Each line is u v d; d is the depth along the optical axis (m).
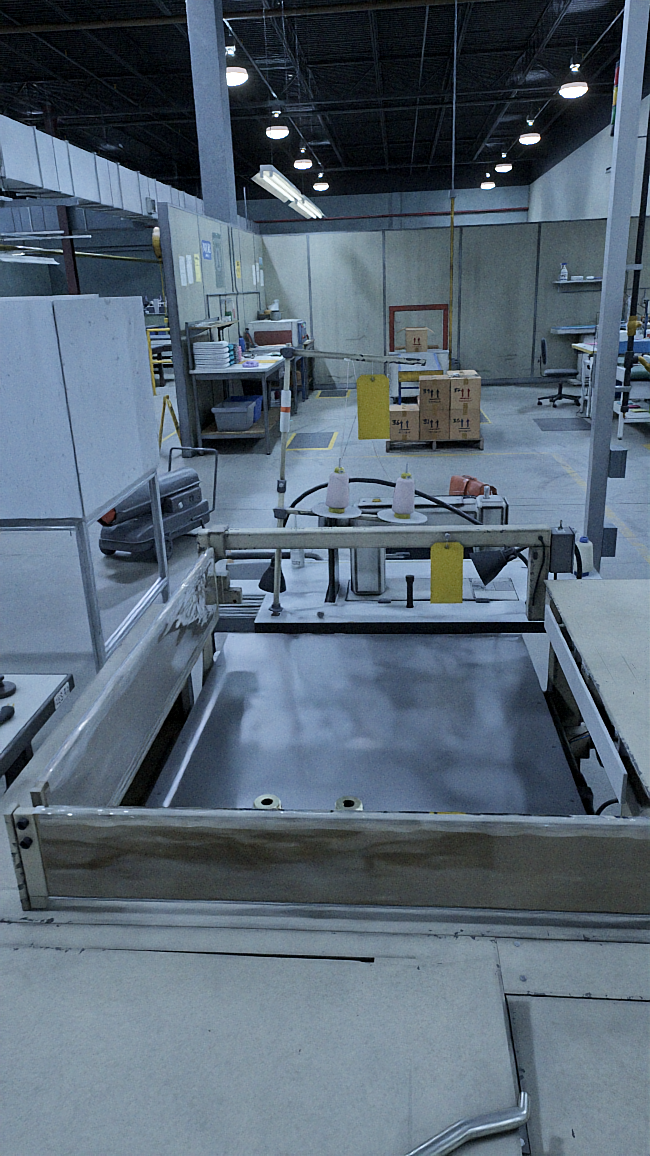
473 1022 0.821
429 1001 0.850
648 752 1.242
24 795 1.337
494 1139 0.714
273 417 9.531
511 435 9.163
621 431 8.636
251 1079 0.775
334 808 1.398
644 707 1.371
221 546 2.009
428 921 1.006
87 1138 0.730
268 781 1.495
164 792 1.475
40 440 3.128
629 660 1.539
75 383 3.144
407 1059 0.789
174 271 8.035
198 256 9.008
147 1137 0.728
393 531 1.970
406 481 2.030
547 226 12.766
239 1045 0.810
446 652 1.985
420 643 2.040
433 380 8.226
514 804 1.402
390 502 2.242
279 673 1.911
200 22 10.479
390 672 1.894
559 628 1.724
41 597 4.788
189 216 8.646
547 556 1.959
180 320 8.245
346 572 2.507
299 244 13.150
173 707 2.152
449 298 11.937
